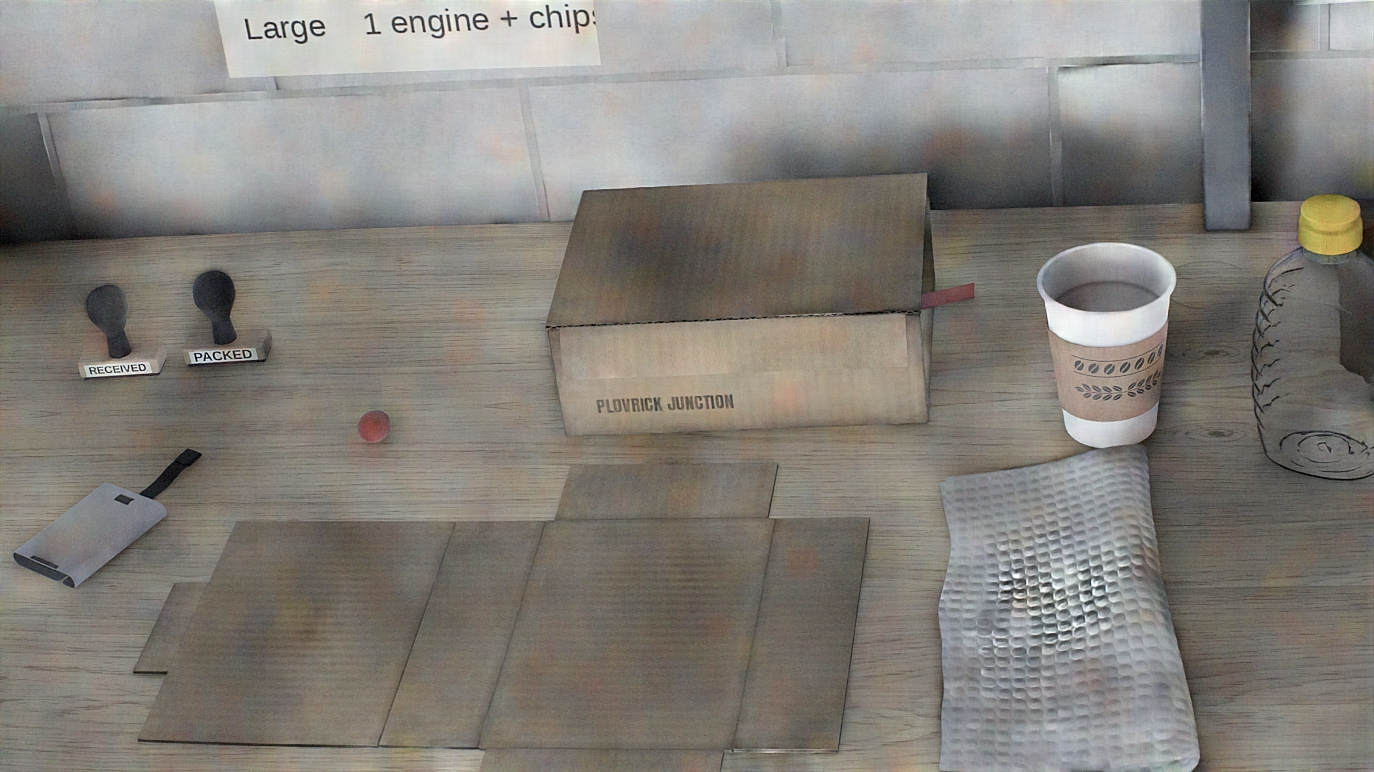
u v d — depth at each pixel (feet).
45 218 6.786
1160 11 6.004
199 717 4.982
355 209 6.636
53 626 5.306
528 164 6.488
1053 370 5.682
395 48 6.343
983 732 4.666
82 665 5.182
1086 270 5.425
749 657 4.955
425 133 6.477
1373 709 4.620
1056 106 6.188
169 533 5.546
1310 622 4.850
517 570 5.275
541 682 4.960
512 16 6.248
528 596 5.197
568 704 4.896
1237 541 5.089
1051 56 6.113
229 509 5.597
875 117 6.275
